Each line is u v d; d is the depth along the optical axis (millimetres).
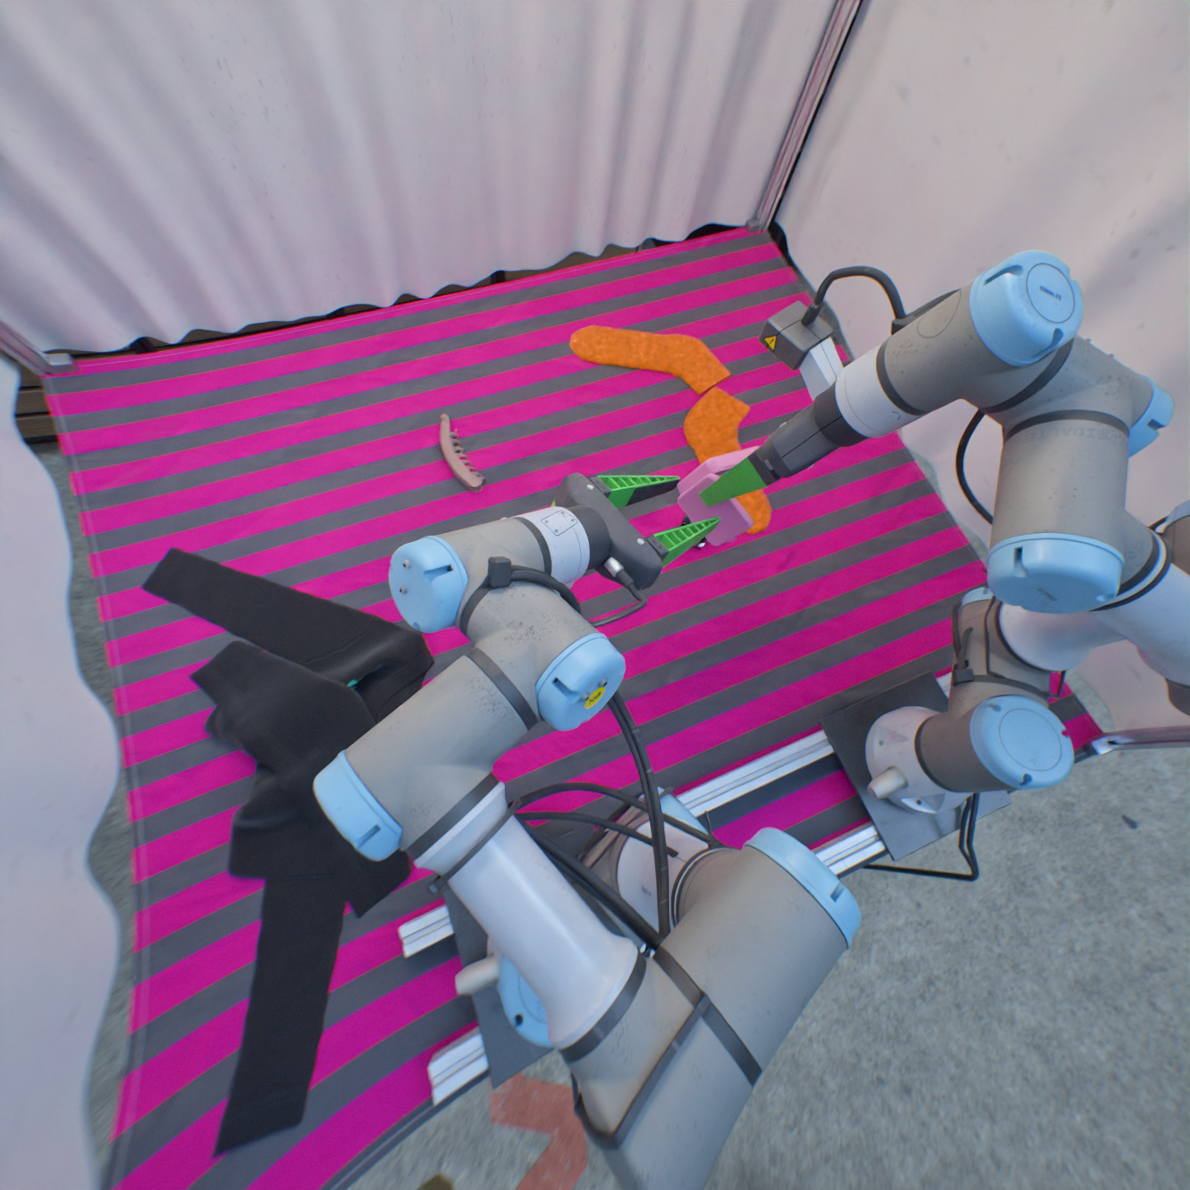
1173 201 709
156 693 808
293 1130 682
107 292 927
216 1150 674
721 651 914
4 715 659
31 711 688
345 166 859
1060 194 799
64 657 797
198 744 792
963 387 438
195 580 862
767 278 1198
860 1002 1418
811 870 380
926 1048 1407
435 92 835
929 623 968
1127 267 750
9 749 652
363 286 1037
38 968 639
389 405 1003
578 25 842
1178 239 719
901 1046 1402
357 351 1033
